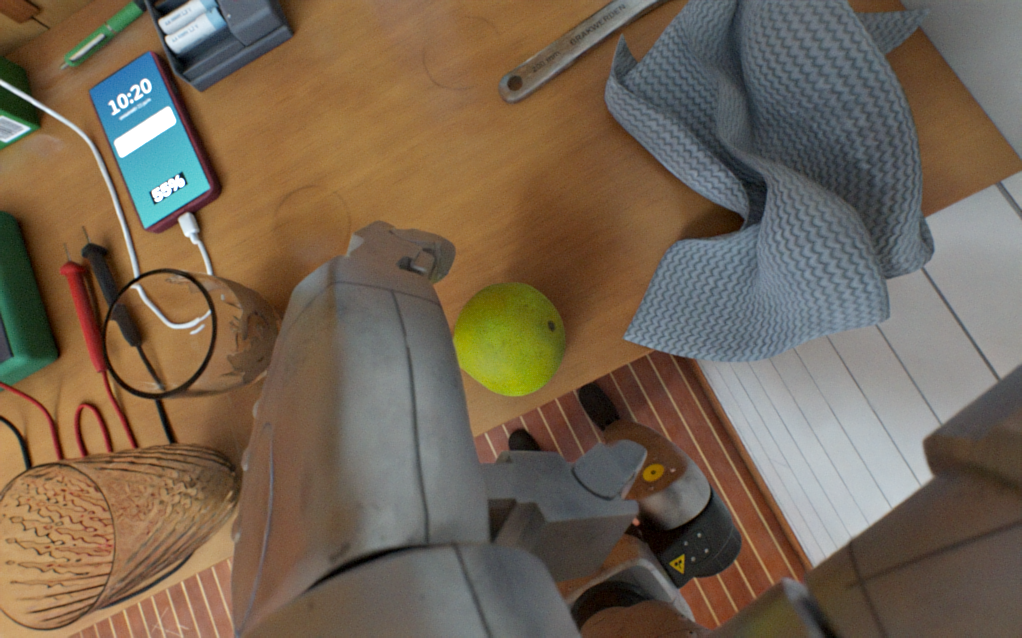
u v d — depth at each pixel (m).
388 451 0.071
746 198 0.249
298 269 0.321
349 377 0.075
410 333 0.091
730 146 0.234
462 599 0.052
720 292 0.272
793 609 0.059
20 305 0.330
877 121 0.226
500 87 0.305
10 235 0.348
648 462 0.501
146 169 0.338
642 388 1.133
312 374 0.077
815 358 0.568
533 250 0.296
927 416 0.431
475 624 0.050
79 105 0.366
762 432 0.875
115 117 0.348
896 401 0.463
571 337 0.287
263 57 0.345
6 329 0.318
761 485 1.031
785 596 0.062
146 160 0.339
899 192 0.222
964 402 0.382
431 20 0.326
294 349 0.087
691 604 1.064
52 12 0.371
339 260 0.104
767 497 1.032
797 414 0.693
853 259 0.206
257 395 0.315
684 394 1.116
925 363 0.402
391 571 0.053
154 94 0.345
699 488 0.451
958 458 0.056
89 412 0.334
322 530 0.062
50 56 0.377
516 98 0.302
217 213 0.336
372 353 0.081
